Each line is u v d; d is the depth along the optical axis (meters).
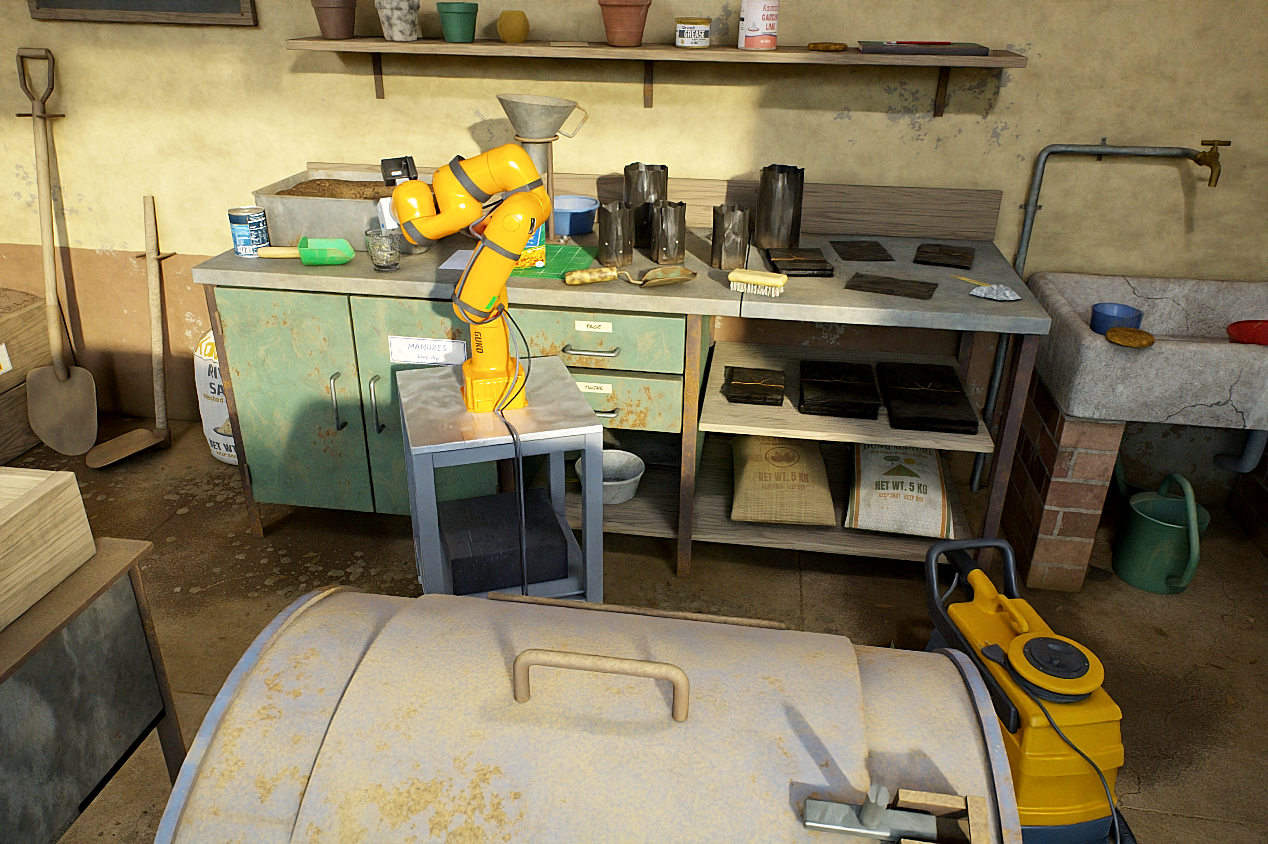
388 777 0.664
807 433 2.337
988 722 0.690
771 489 2.538
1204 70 2.430
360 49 2.488
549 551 2.106
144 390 3.357
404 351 2.347
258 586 2.480
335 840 0.643
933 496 2.494
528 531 2.145
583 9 2.590
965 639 1.821
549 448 1.913
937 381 2.557
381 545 2.666
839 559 2.629
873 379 2.556
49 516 1.120
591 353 2.225
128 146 2.967
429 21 2.666
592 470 1.963
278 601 2.426
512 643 0.766
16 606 1.081
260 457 2.554
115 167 3.005
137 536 2.696
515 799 0.650
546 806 0.646
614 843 0.628
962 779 0.655
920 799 0.615
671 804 0.642
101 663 1.178
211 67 2.819
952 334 2.824
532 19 2.621
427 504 1.883
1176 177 2.547
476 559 2.059
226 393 2.503
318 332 2.361
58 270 3.199
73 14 2.784
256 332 2.388
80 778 1.158
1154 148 2.481
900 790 0.620
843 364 2.644
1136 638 2.333
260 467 2.568
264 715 0.708
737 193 2.711
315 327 2.356
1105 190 2.588
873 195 2.656
